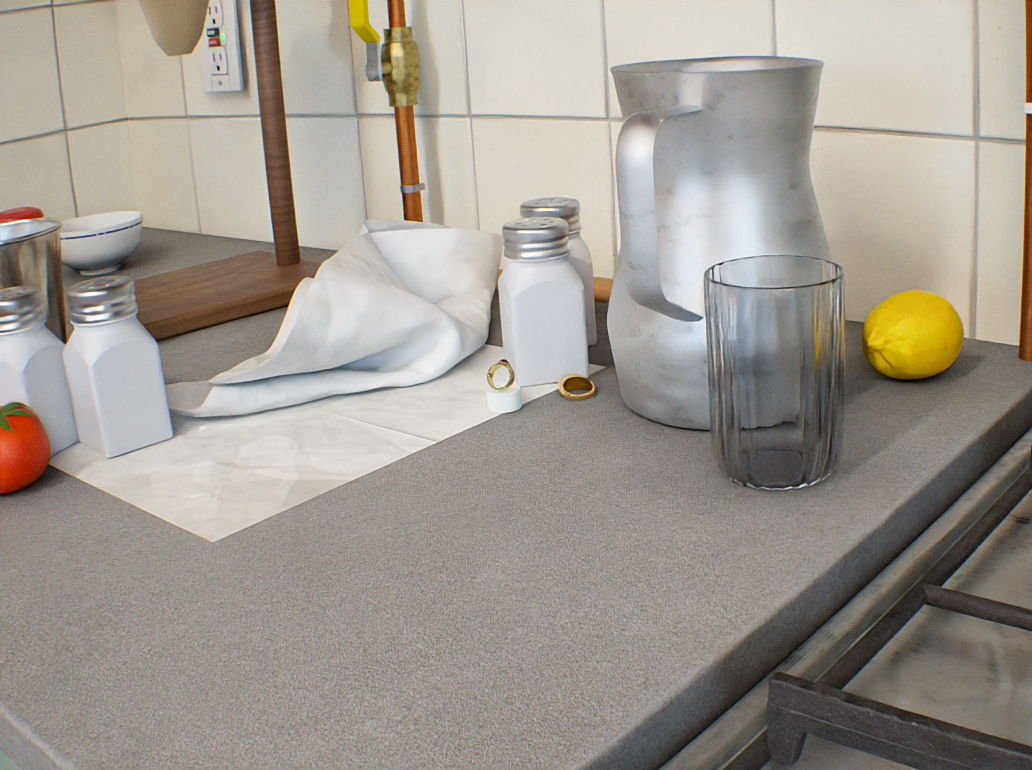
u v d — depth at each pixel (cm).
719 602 46.3
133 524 55.7
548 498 56.8
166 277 101.7
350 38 108.5
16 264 73.2
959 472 59.8
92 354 62.5
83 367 62.8
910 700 43.5
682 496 56.2
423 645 44.3
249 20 116.9
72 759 37.0
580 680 41.5
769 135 59.8
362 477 60.3
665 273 62.1
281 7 113.2
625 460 60.8
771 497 55.5
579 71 92.9
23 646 44.3
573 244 78.1
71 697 40.8
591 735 38.3
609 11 89.5
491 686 41.4
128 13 131.1
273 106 98.3
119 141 136.7
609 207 95.0
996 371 70.6
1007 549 54.6
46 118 128.1
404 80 98.9
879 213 80.6
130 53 132.9
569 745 37.8
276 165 99.8
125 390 64.0
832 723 37.1
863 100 78.8
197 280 99.6
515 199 101.0
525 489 57.9
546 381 72.6
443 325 73.4
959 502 58.1
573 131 95.0
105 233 109.9
